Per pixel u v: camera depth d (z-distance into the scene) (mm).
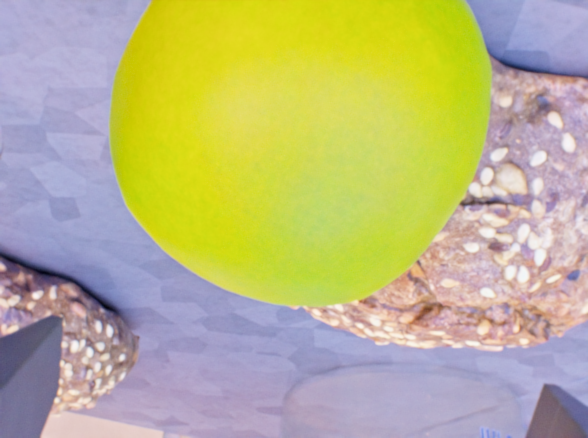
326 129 155
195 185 160
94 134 259
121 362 362
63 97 244
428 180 164
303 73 154
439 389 417
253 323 374
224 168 157
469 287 239
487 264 236
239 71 154
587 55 220
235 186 158
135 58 169
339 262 166
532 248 231
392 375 419
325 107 154
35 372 103
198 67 157
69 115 251
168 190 164
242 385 442
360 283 174
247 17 155
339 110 154
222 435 518
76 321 338
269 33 154
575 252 235
